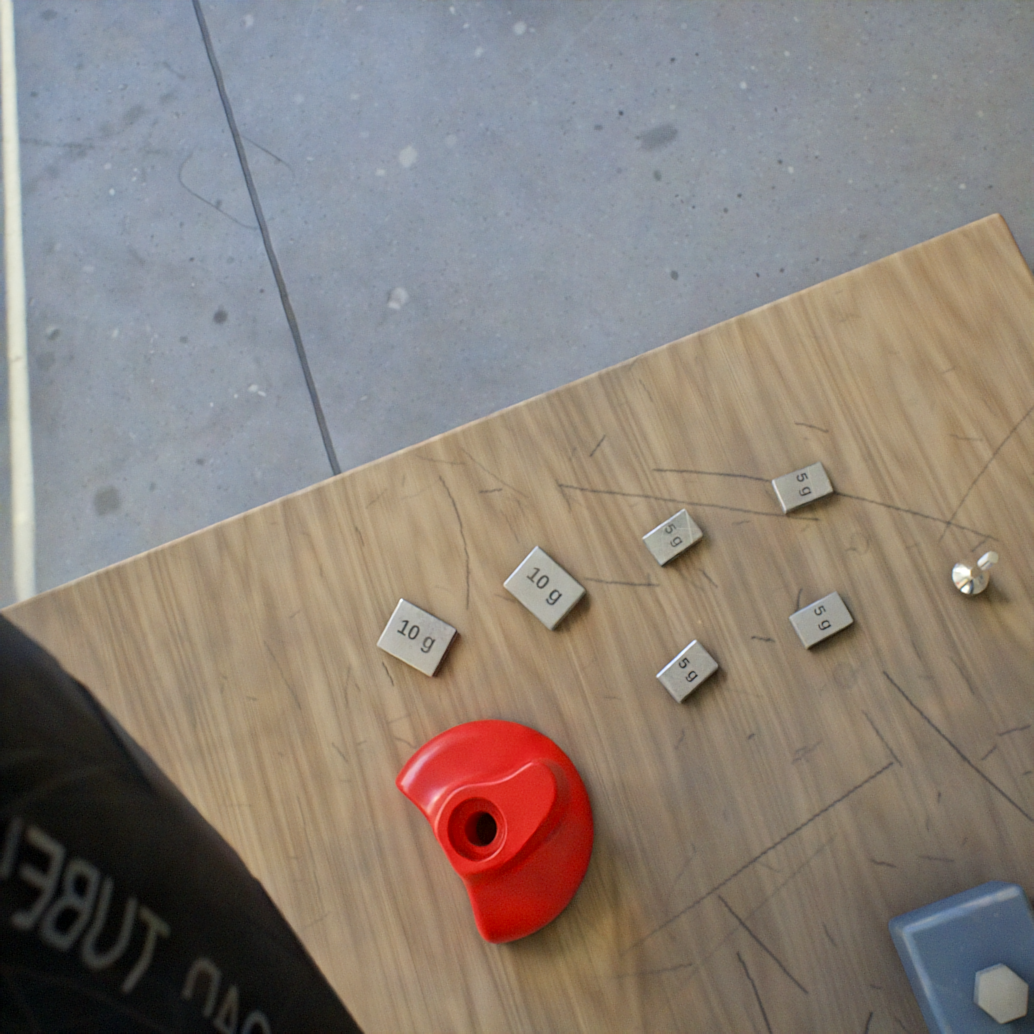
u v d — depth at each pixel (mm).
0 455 1056
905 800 394
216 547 449
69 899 120
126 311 1075
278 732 428
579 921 398
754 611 416
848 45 1044
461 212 1054
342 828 417
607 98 1063
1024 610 404
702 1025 385
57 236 1105
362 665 430
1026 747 393
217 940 147
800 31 1053
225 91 1120
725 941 390
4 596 1022
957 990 351
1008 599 405
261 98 1113
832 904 389
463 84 1087
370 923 407
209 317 1062
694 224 1021
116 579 452
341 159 1084
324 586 440
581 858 397
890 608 410
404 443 1007
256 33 1132
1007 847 386
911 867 388
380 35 1112
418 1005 399
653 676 415
